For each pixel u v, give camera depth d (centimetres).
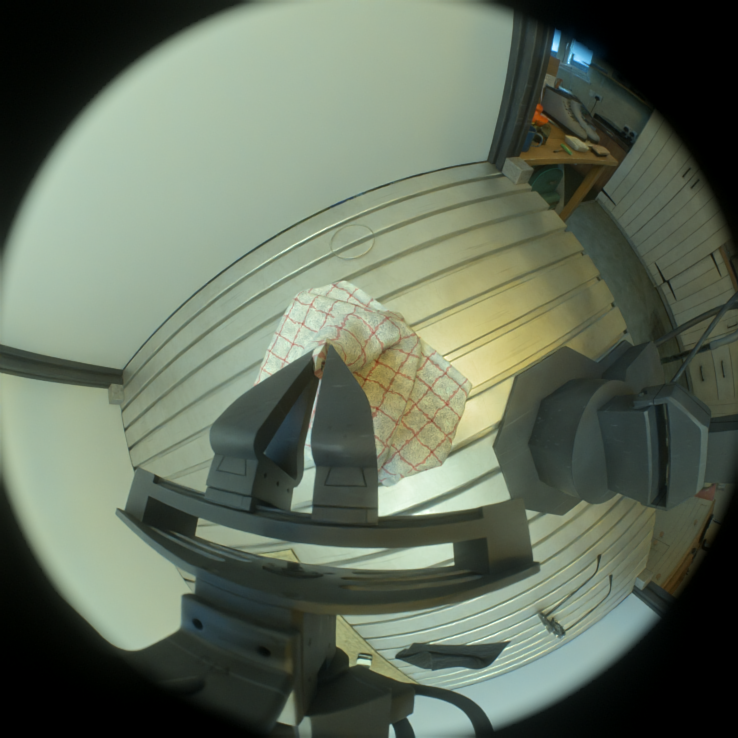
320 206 29.1
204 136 11.2
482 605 18.2
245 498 5.7
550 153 34.3
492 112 16.8
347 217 29.0
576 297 22.4
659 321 79.3
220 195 19.4
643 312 84.4
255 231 27.9
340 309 24.2
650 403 7.5
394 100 14.9
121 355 31.0
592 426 13.4
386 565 21.7
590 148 32.4
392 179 28.5
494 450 21.7
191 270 27.4
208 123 10.1
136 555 18.8
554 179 60.8
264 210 25.3
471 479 22.0
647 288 84.3
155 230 17.5
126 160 7.1
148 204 13.8
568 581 15.9
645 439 7.7
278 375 9.7
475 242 25.6
